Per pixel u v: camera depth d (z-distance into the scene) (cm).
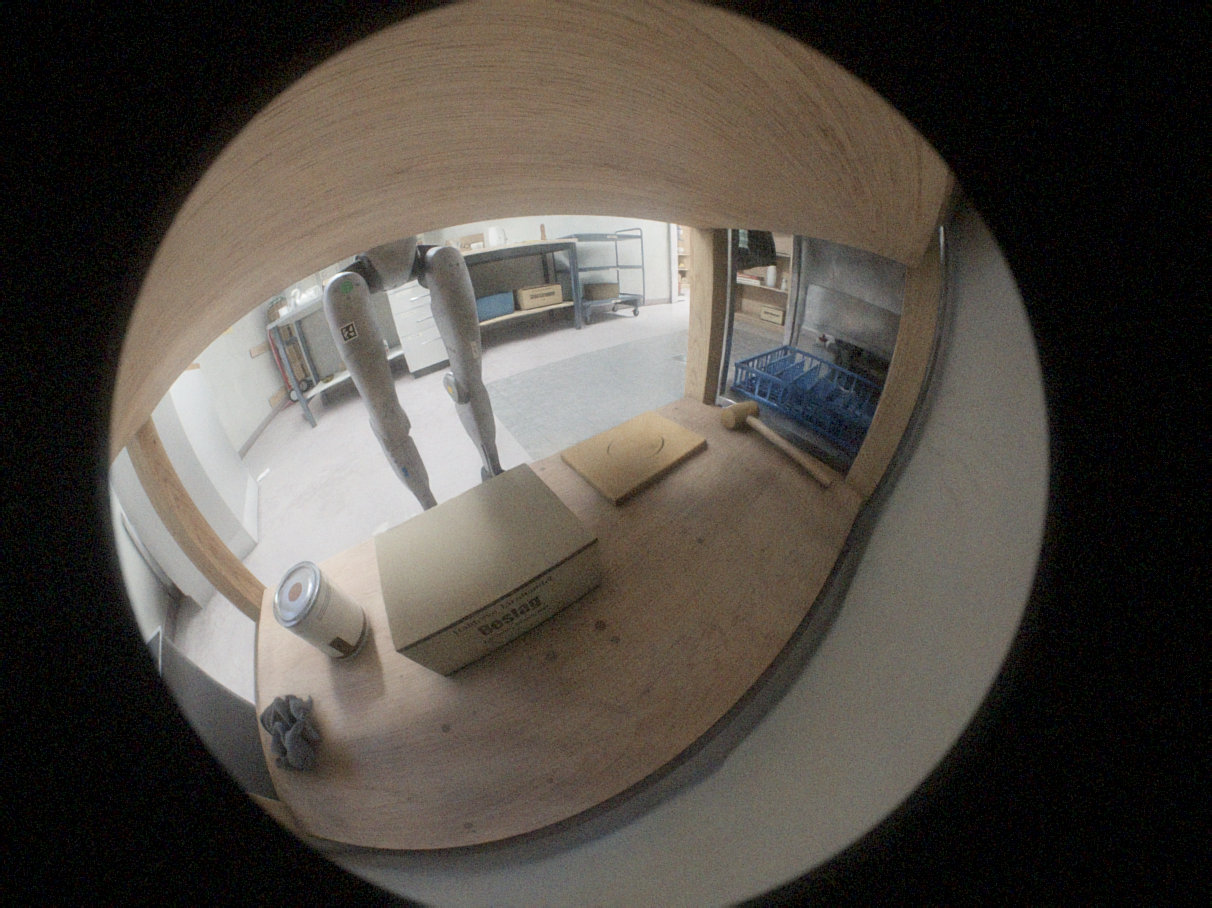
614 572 37.5
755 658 24.7
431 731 20.3
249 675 27.0
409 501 88.6
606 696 24.5
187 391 36.7
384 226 18.4
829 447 59.4
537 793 15.4
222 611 39.3
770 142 6.8
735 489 46.9
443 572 27.0
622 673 26.5
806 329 225.7
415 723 20.8
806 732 10.4
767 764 10.4
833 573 47.5
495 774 17.0
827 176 7.7
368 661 26.4
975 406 7.3
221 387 120.3
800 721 12.8
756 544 37.4
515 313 228.4
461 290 52.4
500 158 11.8
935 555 9.4
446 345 60.2
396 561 28.1
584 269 232.5
